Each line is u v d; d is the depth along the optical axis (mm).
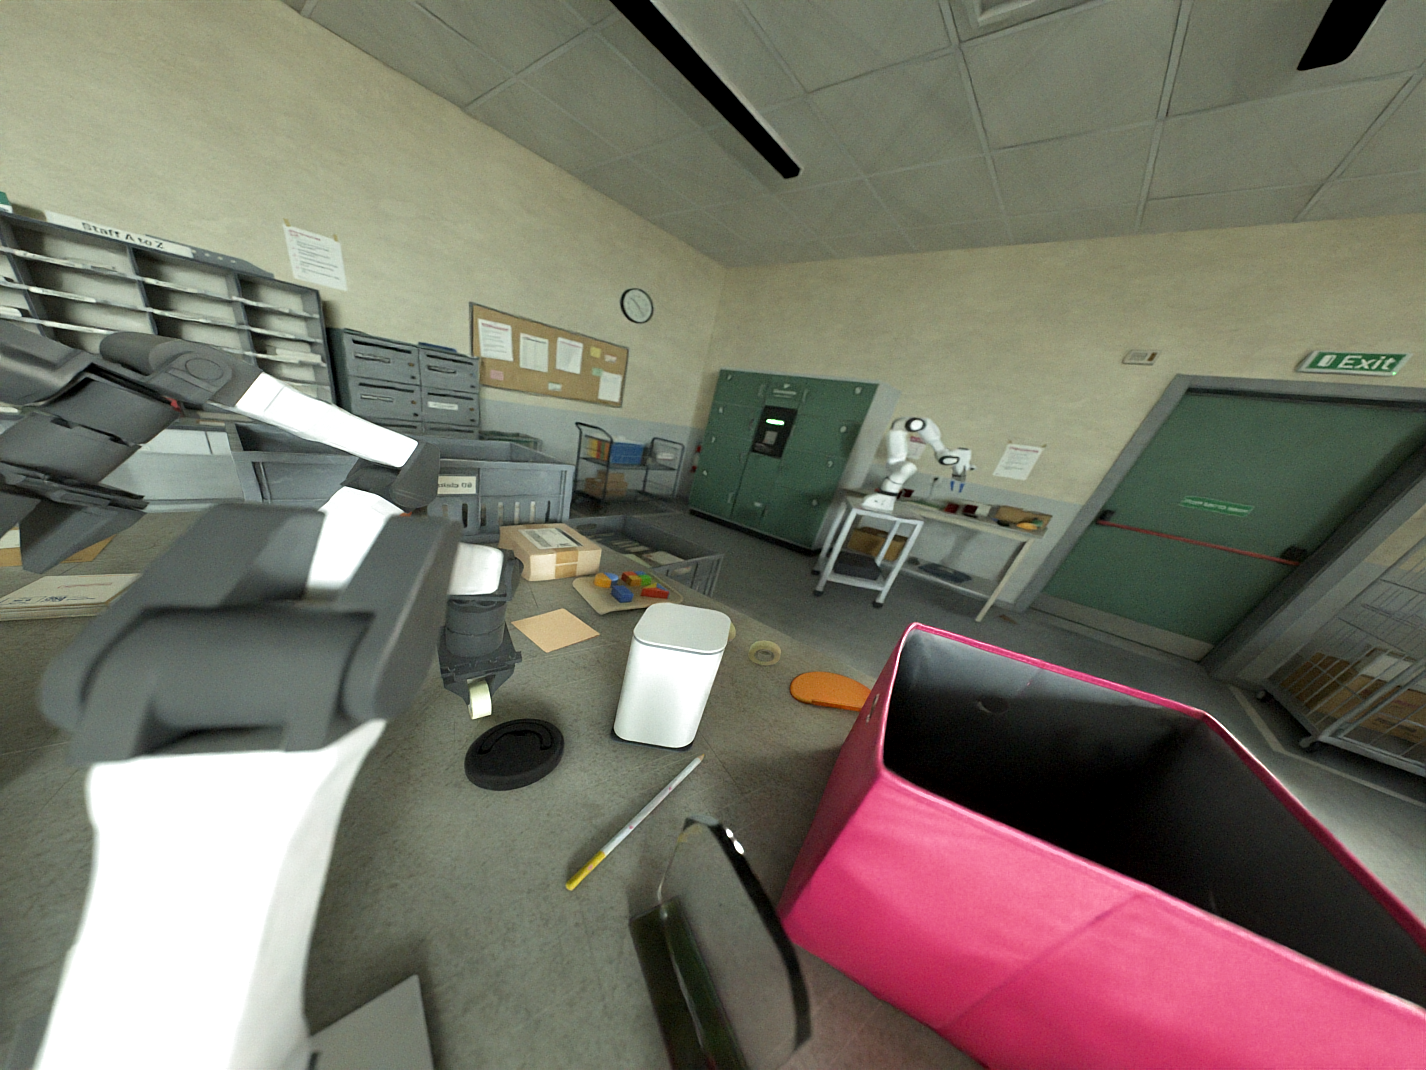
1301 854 274
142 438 372
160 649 147
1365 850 1405
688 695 481
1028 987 260
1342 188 1809
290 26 1844
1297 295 2110
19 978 264
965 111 1751
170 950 138
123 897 138
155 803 141
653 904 361
